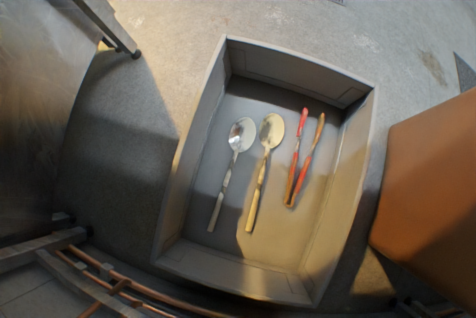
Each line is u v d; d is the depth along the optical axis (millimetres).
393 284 480
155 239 331
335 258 326
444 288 175
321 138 501
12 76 182
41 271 265
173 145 511
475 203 169
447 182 245
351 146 411
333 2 536
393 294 478
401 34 529
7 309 112
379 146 506
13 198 238
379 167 503
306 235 488
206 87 354
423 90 515
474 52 530
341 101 463
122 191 506
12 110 207
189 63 524
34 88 250
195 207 494
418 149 351
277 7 534
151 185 506
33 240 276
